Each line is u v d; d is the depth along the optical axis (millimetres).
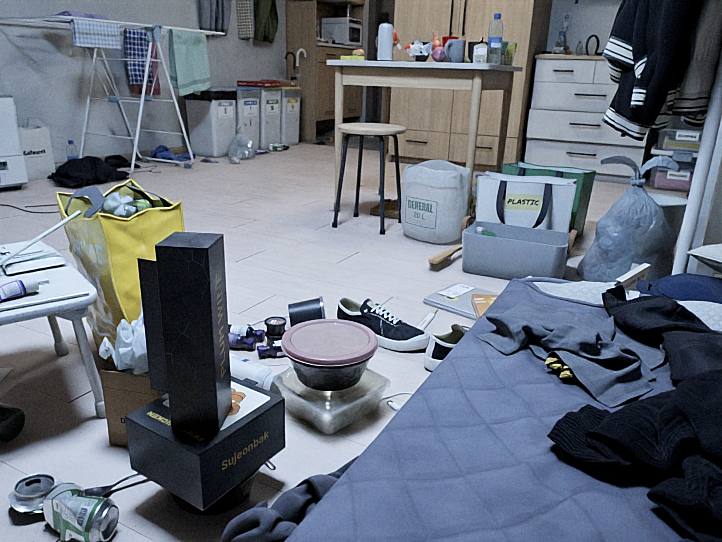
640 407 644
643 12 1333
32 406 1197
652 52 1336
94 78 3874
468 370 844
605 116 1600
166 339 812
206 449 819
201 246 769
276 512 783
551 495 594
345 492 599
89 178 3337
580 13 4191
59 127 3717
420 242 2448
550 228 2221
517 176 2392
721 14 1291
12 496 905
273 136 5124
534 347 890
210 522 908
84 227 1198
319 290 1878
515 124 4047
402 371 1386
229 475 873
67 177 3366
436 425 706
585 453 634
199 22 4603
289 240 2415
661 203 2278
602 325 983
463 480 614
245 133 4779
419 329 1495
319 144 5619
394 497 579
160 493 966
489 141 4164
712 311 1063
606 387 784
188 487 844
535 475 617
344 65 2678
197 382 832
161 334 902
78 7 3684
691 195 1433
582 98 3939
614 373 798
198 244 777
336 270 2072
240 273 2010
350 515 562
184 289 785
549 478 619
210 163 4265
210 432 857
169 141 4551
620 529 548
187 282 782
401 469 627
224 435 851
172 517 916
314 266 2106
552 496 593
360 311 1523
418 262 2189
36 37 3483
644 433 615
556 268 1941
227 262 2118
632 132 1424
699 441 596
